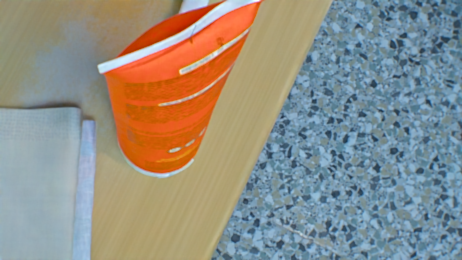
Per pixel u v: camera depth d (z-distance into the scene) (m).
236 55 0.464
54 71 0.616
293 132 1.586
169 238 0.602
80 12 0.626
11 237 0.581
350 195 1.575
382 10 1.651
